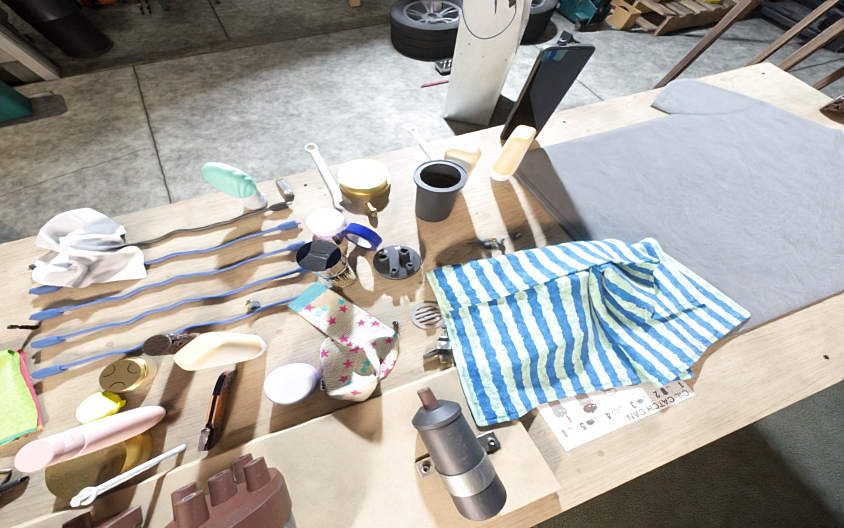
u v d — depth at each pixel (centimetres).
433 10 186.2
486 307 33.0
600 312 33.9
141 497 26.5
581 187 44.3
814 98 54.6
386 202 43.1
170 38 191.5
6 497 27.8
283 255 39.2
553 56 34.2
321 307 35.8
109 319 35.2
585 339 32.5
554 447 30.2
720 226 41.6
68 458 21.8
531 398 31.4
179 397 31.7
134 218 41.3
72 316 35.3
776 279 38.2
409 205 42.9
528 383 31.8
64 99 165.2
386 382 32.6
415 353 34.0
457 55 126.2
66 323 34.9
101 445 23.9
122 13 203.2
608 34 201.0
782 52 194.9
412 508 26.5
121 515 24.8
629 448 30.3
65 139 152.3
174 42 189.7
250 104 165.7
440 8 184.5
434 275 35.0
